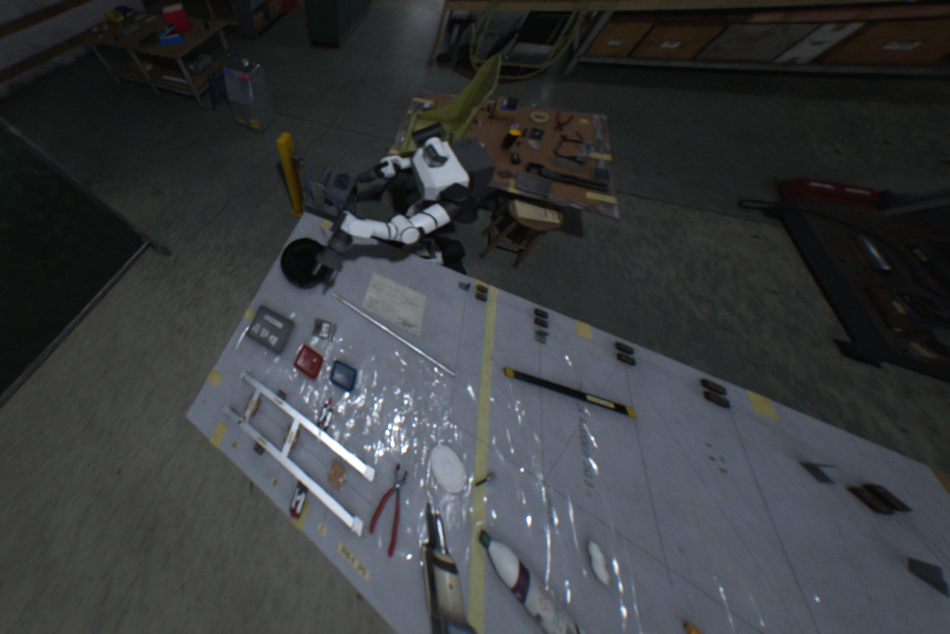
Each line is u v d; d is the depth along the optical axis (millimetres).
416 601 994
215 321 2310
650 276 2140
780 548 1012
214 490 1729
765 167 2569
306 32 5566
